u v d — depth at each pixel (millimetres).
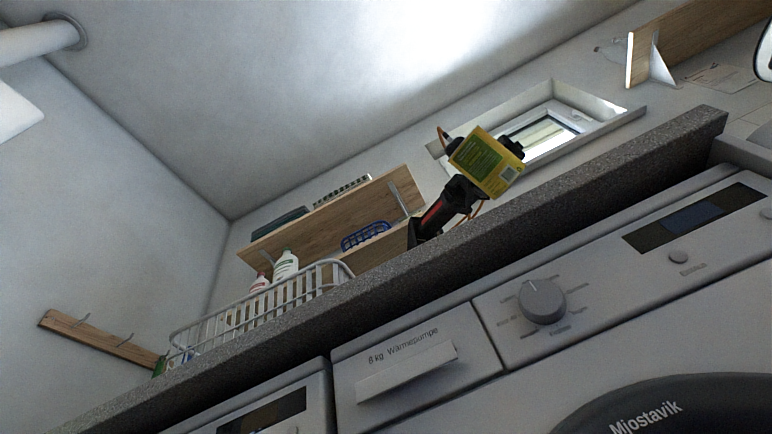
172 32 1507
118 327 1207
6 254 1002
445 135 669
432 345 400
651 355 307
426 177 1621
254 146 1921
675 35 1326
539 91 1798
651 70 1397
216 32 1545
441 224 876
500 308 397
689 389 249
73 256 1178
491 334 381
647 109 1307
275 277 1253
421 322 437
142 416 505
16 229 1056
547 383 327
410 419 358
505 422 320
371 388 368
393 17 1677
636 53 1335
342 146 2050
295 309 480
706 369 285
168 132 1765
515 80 1902
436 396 358
